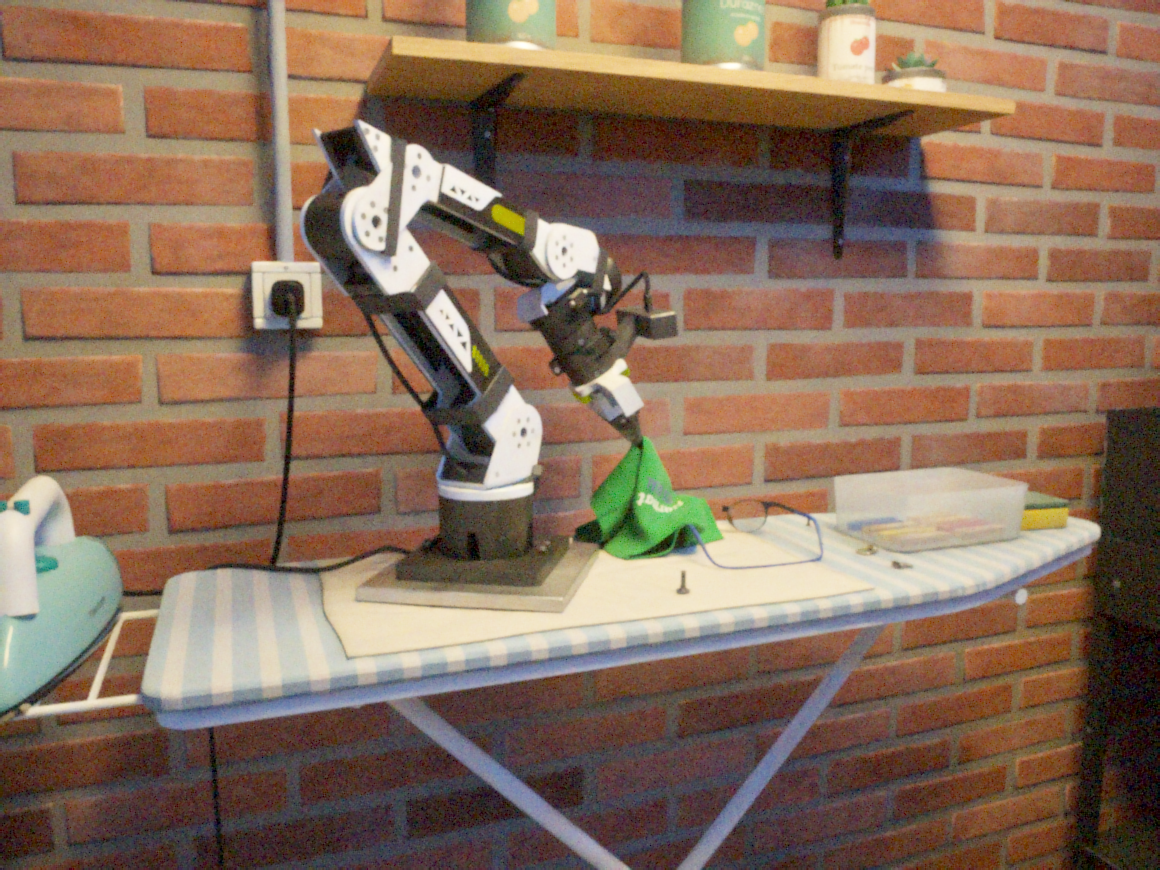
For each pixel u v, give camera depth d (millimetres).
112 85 965
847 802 1441
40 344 971
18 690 661
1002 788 1561
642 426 1234
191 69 990
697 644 812
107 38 955
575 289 970
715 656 1319
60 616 736
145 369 1011
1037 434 1493
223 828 1102
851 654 1109
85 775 1036
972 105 1144
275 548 983
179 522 1039
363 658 718
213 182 1011
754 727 1362
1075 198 1462
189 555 1050
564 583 856
